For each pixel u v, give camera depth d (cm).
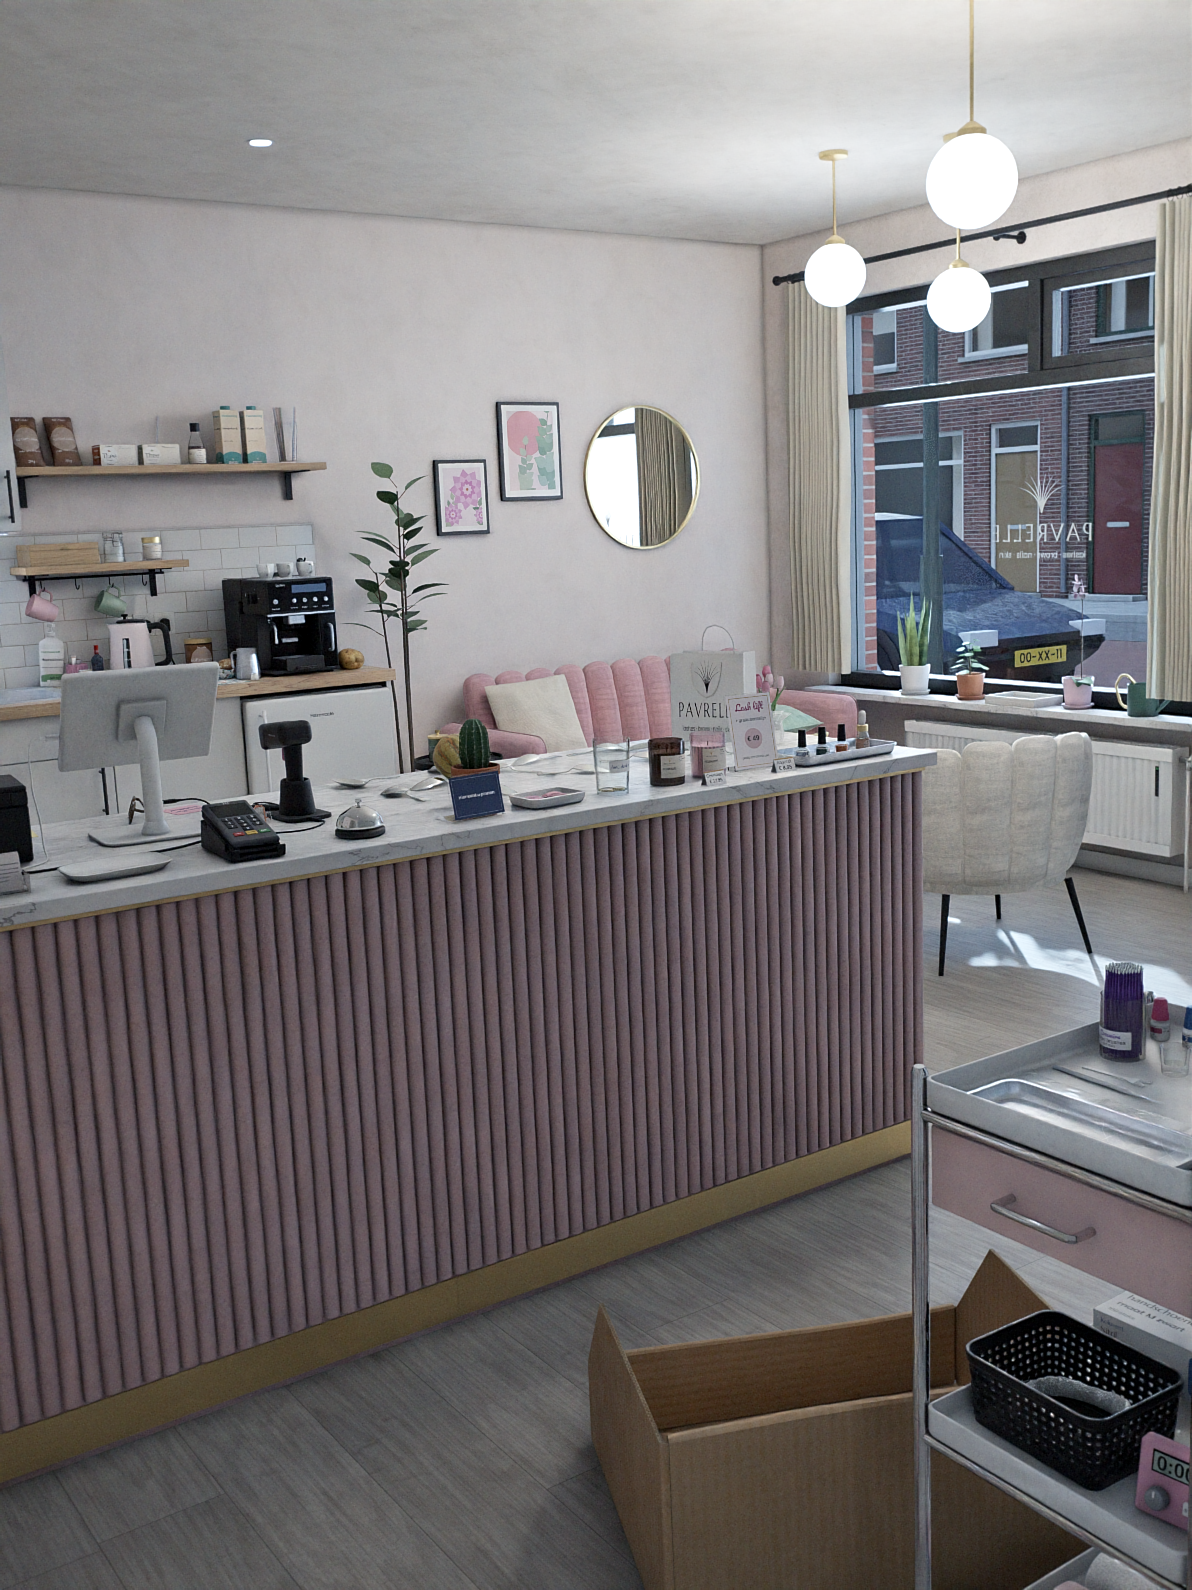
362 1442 247.3
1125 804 577.8
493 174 546.2
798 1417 196.3
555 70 423.2
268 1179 257.2
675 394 698.1
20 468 524.0
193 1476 240.2
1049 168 575.6
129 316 559.0
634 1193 301.8
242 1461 243.6
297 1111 258.8
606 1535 222.1
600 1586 211.6
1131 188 555.5
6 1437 238.2
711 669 356.4
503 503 655.0
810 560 682.7
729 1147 314.5
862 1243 306.9
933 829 472.1
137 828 277.9
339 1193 265.1
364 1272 269.7
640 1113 300.2
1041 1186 152.8
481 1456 242.2
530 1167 287.0
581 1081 291.5
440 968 271.1
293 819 280.2
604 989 292.1
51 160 499.0
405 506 629.6
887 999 335.1
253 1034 252.7
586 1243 297.4
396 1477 237.8
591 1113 294.0
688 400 702.6
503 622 662.0
